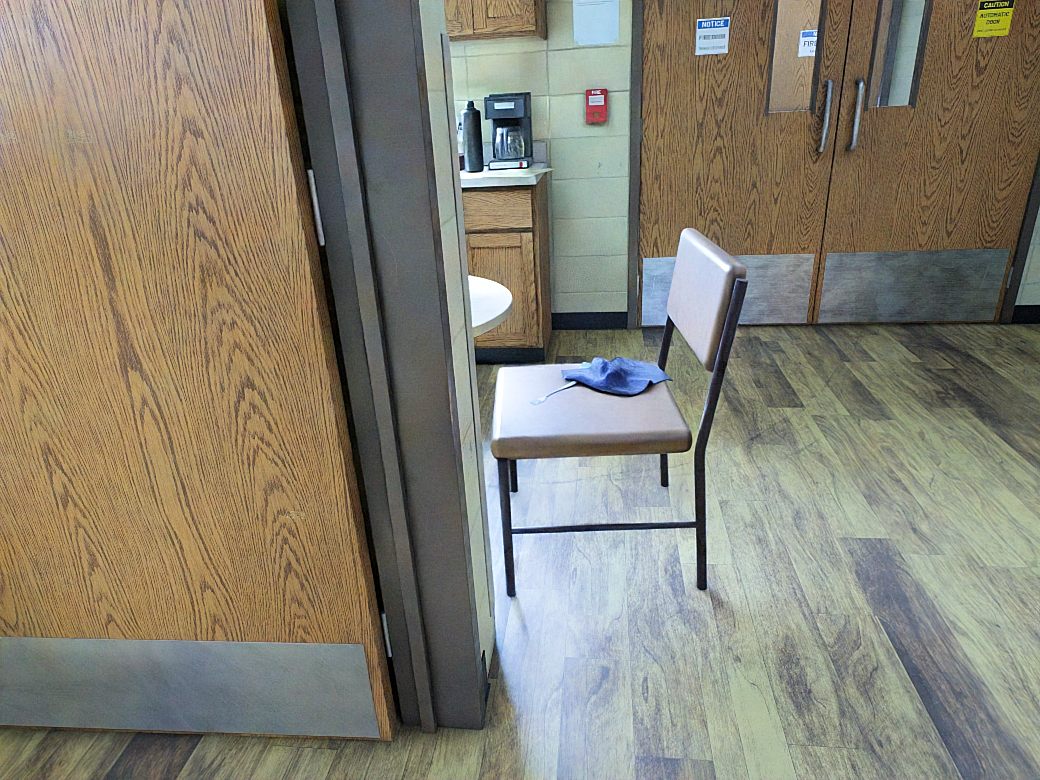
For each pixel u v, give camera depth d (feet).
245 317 3.462
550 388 6.341
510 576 5.881
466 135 10.390
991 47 10.251
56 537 4.146
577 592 5.970
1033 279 11.491
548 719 4.761
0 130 3.183
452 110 3.889
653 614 5.668
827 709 4.718
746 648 5.271
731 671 5.070
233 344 3.528
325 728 4.623
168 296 3.450
